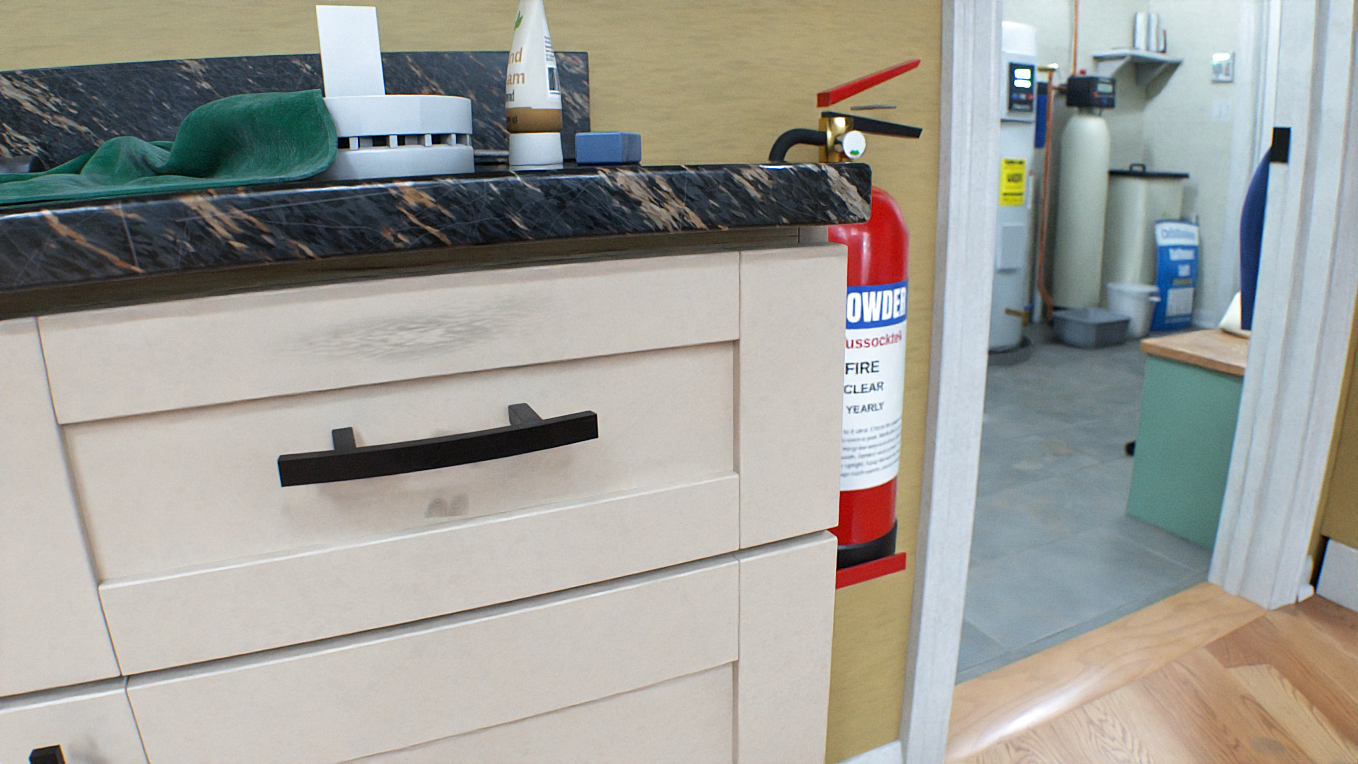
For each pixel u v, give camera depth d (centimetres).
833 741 113.7
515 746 42.9
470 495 38.6
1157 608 165.4
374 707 38.2
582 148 44.3
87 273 27.4
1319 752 119.4
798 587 47.2
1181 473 195.2
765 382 43.0
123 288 31.5
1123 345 399.6
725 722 48.5
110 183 44.9
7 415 28.8
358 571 36.4
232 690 35.1
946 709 120.3
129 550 32.6
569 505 40.1
